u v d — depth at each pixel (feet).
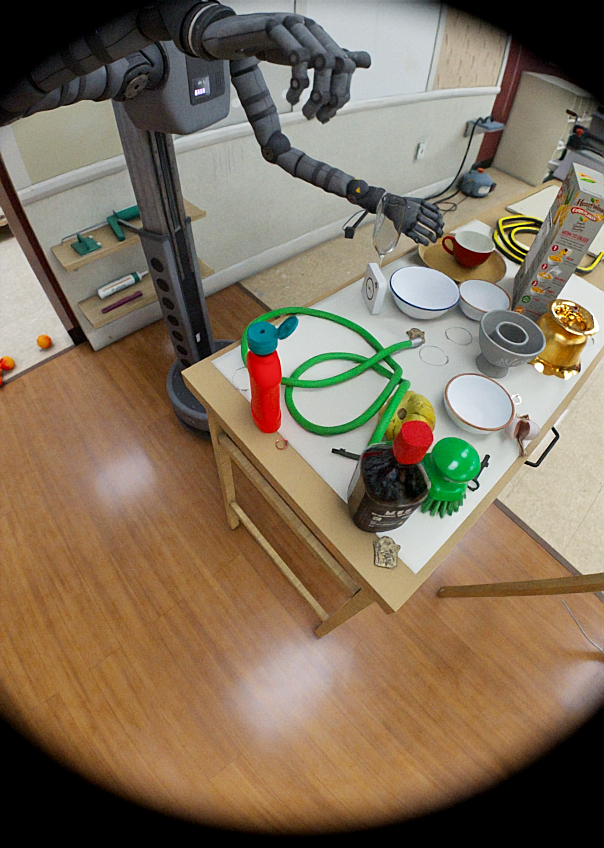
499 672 3.727
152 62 1.871
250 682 3.659
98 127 4.149
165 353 6.282
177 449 5.230
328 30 5.059
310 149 6.516
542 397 2.380
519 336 2.325
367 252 8.266
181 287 3.883
